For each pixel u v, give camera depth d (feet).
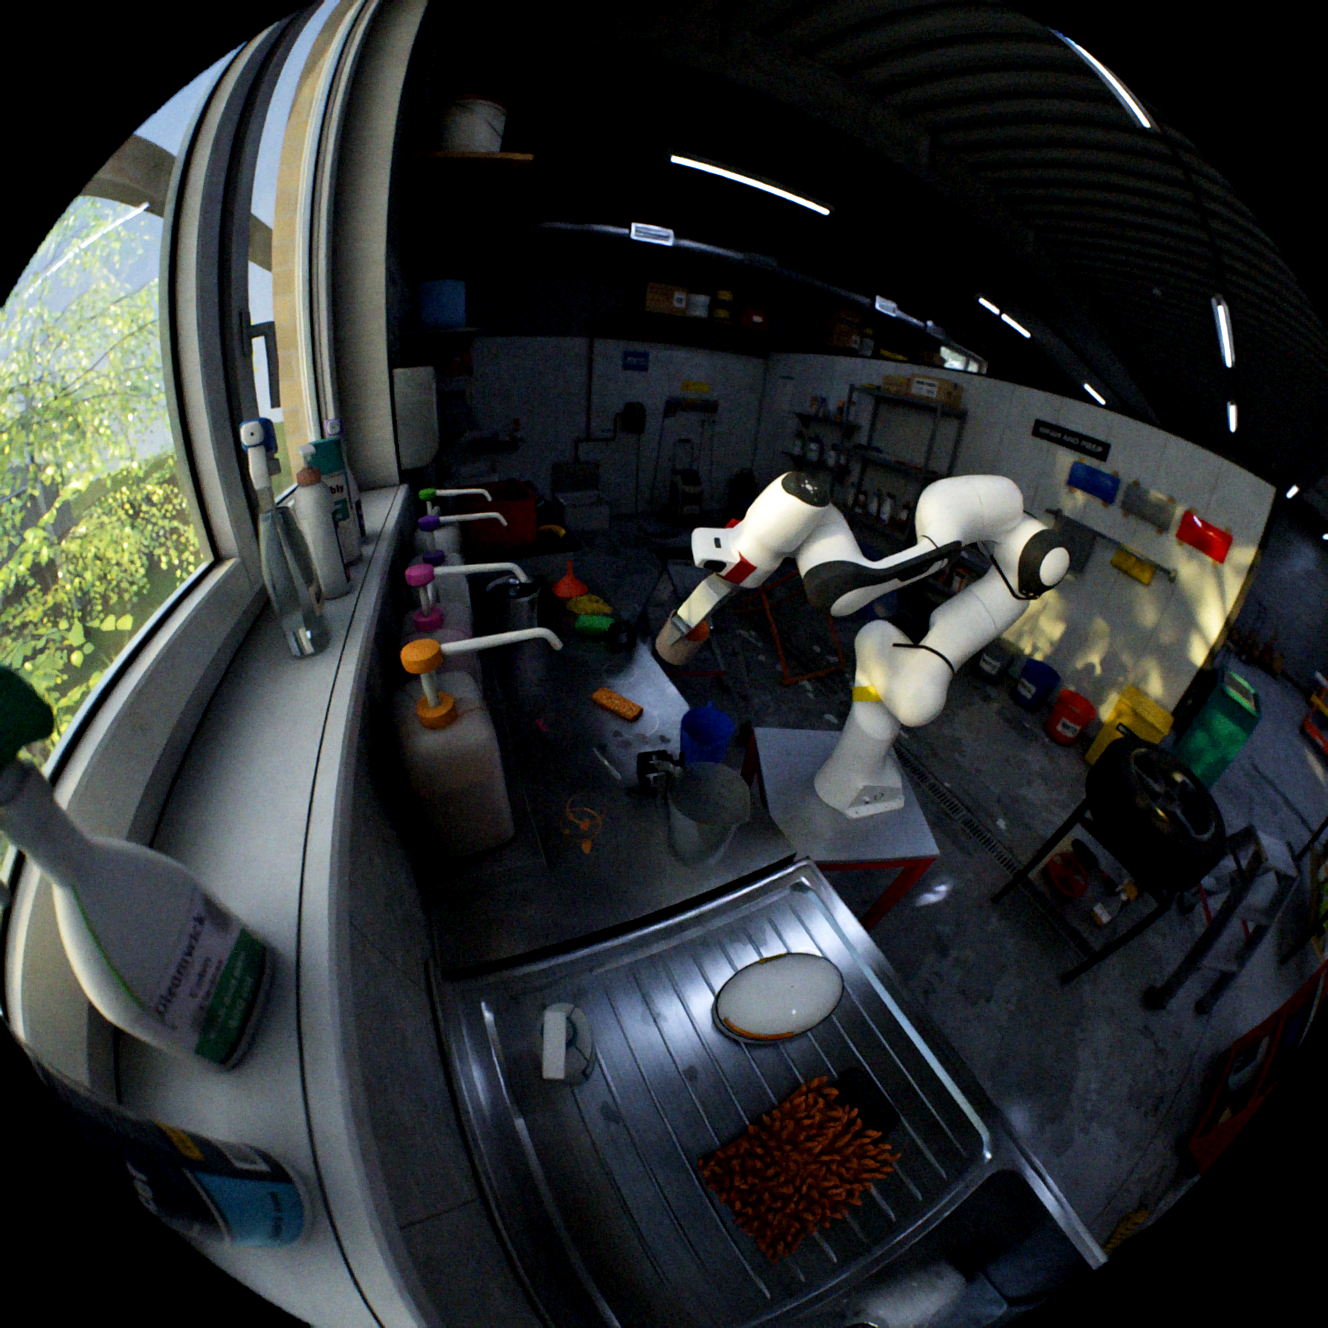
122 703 0.682
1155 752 3.654
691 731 2.913
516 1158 1.077
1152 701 6.267
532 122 6.211
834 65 3.298
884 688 2.436
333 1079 0.481
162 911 0.380
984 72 2.060
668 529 16.026
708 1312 0.564
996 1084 2.888
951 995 3.881
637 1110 1.312
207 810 0.863
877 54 2.644
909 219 8.920
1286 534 12.295
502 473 14.358
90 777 0.512
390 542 2.509
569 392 13.685
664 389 14.876
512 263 10.460
